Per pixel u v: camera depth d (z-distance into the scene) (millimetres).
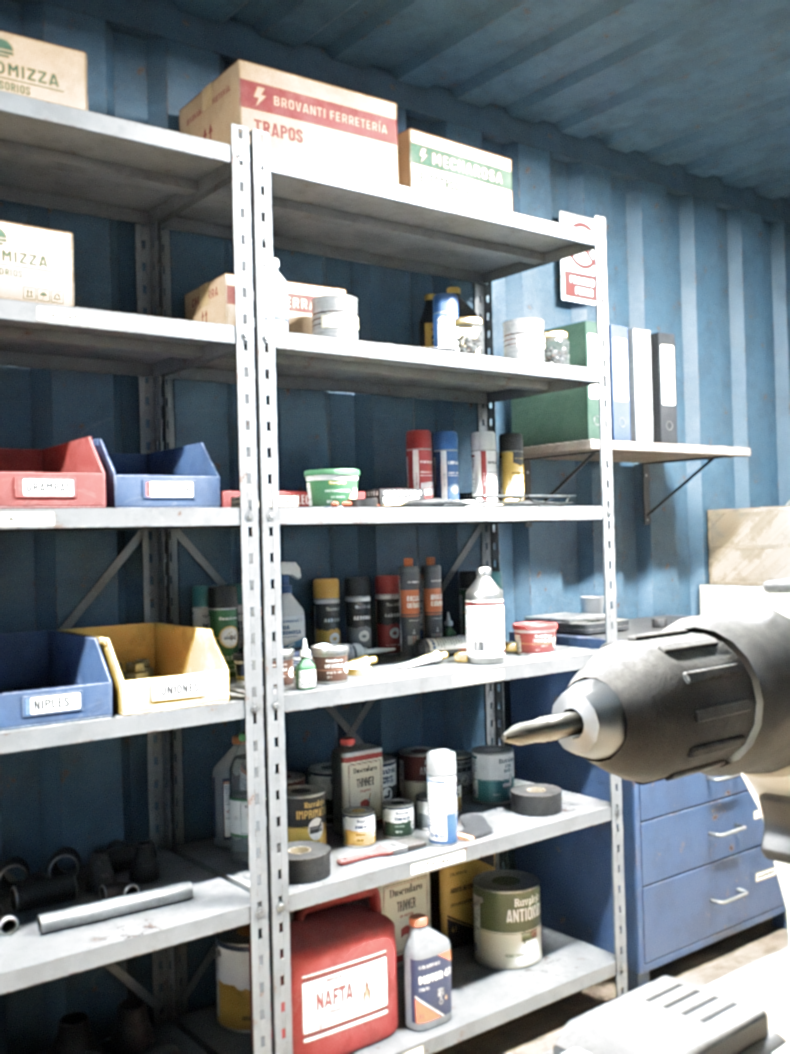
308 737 2512
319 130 2185
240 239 1915
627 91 2877
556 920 2792
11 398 2132
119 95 2293
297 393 2518
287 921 1939
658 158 3356
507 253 2622
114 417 2232
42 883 1914
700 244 3534
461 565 2829
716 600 3422
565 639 2752
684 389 3515
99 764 2189
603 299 2535
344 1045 2076
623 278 3335
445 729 2824
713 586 3431
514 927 2473
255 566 1916
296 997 2020
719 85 2861
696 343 3510
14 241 1705
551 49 2580
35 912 1889
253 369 1924
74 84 1853
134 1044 2109
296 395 2516
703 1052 434
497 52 2631
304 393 2530
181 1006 2304
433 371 2461
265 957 1908
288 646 2380
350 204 2267
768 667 318
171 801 2281
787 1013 582
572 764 2738
